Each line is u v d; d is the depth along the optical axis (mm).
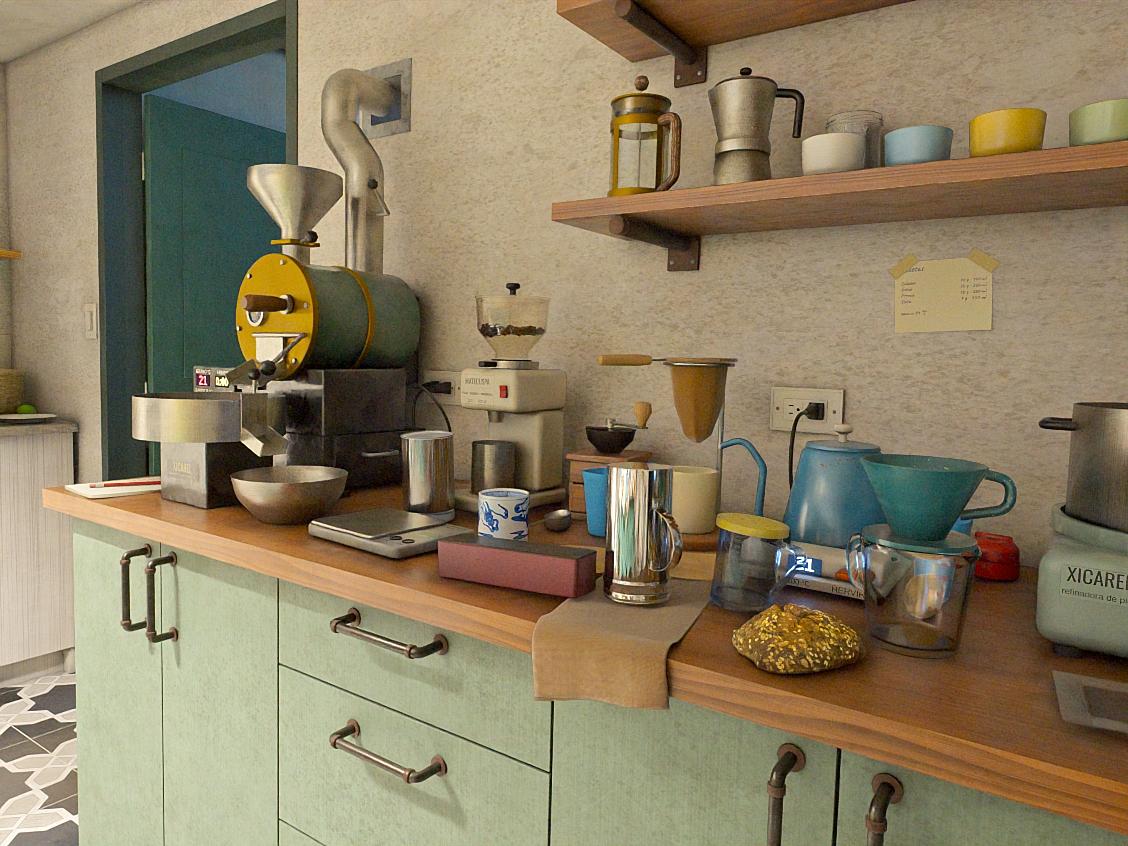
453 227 1672
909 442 1168
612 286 1452
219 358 2850
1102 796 529
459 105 1647
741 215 1144
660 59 1375
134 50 2388
